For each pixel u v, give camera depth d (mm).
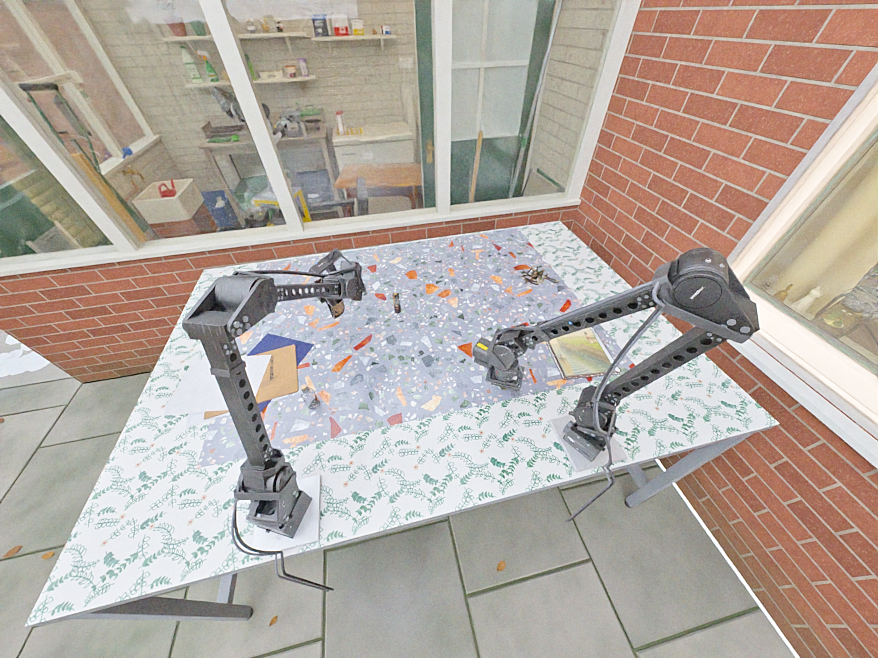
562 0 1782
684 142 1273
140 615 821
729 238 1171
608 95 1591
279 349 1123
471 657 1202
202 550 710
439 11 1240
